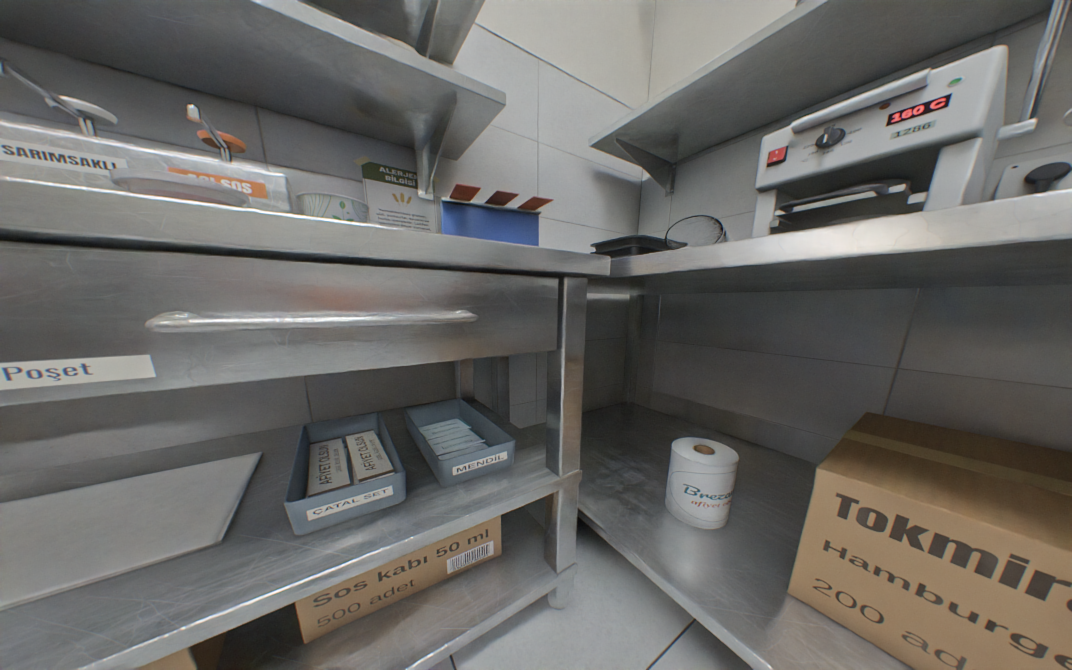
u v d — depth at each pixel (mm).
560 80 863
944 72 356
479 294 331
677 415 1114
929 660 323
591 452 818
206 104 515
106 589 275
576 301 406
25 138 304
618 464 758
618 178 1053
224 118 529
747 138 833
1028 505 308
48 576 283
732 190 878
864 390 705
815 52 559
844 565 369
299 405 671
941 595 310
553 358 432
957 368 595
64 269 182
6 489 420
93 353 194
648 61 1026
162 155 354
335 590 403
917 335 631
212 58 433
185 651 313
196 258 211
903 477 357
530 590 472
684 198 995
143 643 232
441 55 668
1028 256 218
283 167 582
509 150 820
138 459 501
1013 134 412
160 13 366
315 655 384
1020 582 272
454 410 682
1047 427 526
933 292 608
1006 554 276
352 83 481
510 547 556
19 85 420
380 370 749
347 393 719
